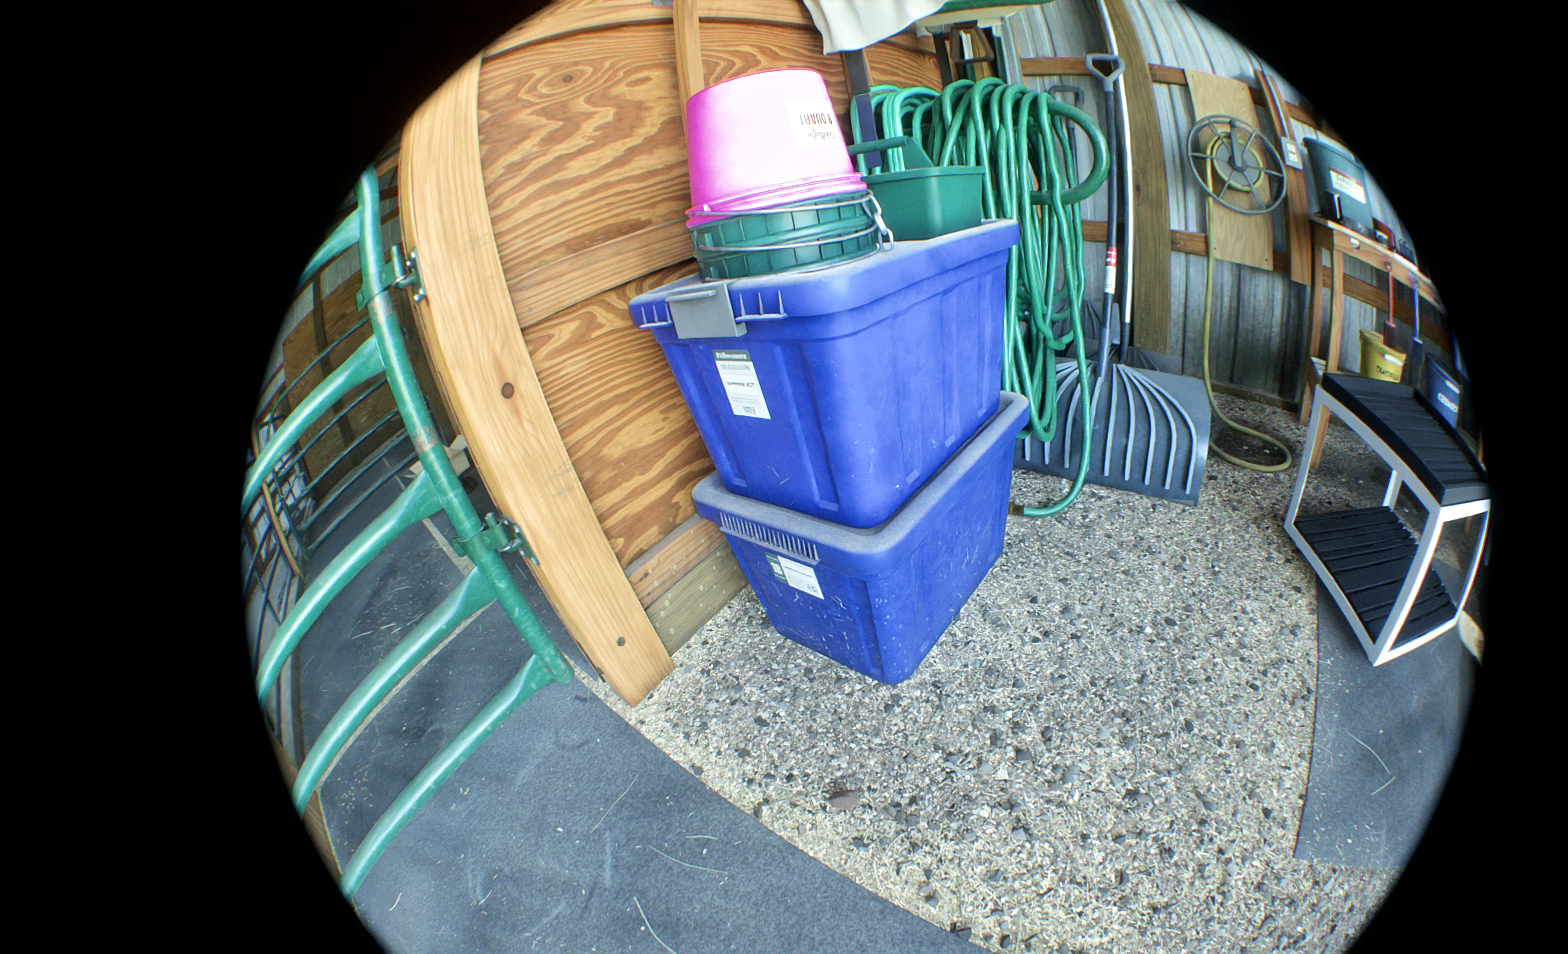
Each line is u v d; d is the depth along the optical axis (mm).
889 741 949
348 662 1349
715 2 689
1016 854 737
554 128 635
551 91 580
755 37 867
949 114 985
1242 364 1759
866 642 986
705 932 686
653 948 659
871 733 969
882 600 868
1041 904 660
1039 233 1330
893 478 802
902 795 858
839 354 627
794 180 598
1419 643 709
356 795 859
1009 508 1401
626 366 967
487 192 595
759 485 901
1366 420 733
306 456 3533
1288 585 1035
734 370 739
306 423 435
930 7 725
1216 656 942
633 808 885
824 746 961
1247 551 1154
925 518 821
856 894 724
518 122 566
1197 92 1108
